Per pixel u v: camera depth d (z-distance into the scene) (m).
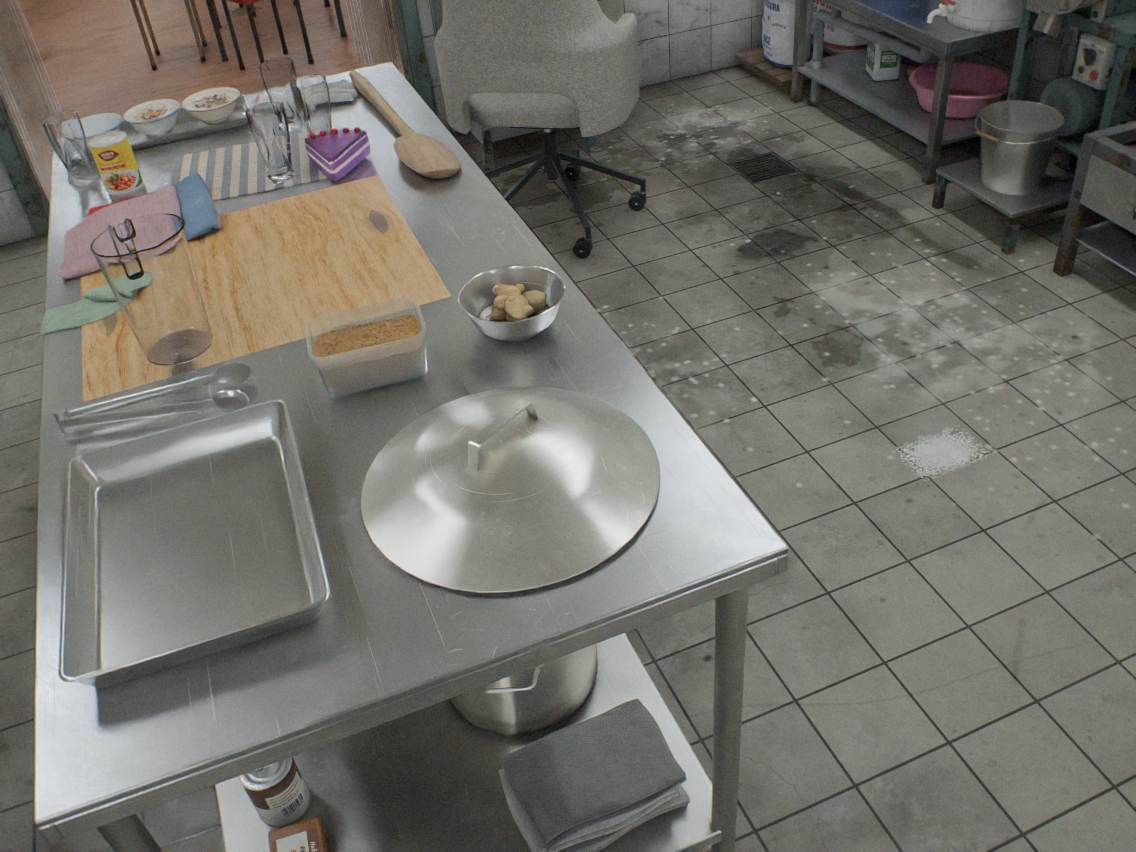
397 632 1.051
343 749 1.666
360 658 1.029
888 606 2.052
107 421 1.360
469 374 1.394
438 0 3.650
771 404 2.586
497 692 1.515
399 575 1.114
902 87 3.730
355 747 1.667
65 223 1.886
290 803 1.539
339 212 1.812
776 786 1.765
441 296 1.558
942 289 2.930
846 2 3.514
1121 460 2.318
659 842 1.495
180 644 1.003
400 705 1.005
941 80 3.200
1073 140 3.081
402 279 1.608
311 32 5.337
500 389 1.349
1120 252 2.779
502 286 1.469
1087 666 1.895
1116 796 1.686
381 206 1.815
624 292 3.056
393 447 1.258
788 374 2.677
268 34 5.383
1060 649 1.931
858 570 2.133
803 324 2.849
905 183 3.454
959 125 3.437
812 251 3.152
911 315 2.840
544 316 1.403
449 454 1.173
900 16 3.437
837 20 3.703
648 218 3.404
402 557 1.120
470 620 1.056
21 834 1.802
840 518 2.255
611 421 1.246
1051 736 1.788
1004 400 2.521
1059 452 2.358
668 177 3.630
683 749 1.614
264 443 1.313
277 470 1.269
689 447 1.239
